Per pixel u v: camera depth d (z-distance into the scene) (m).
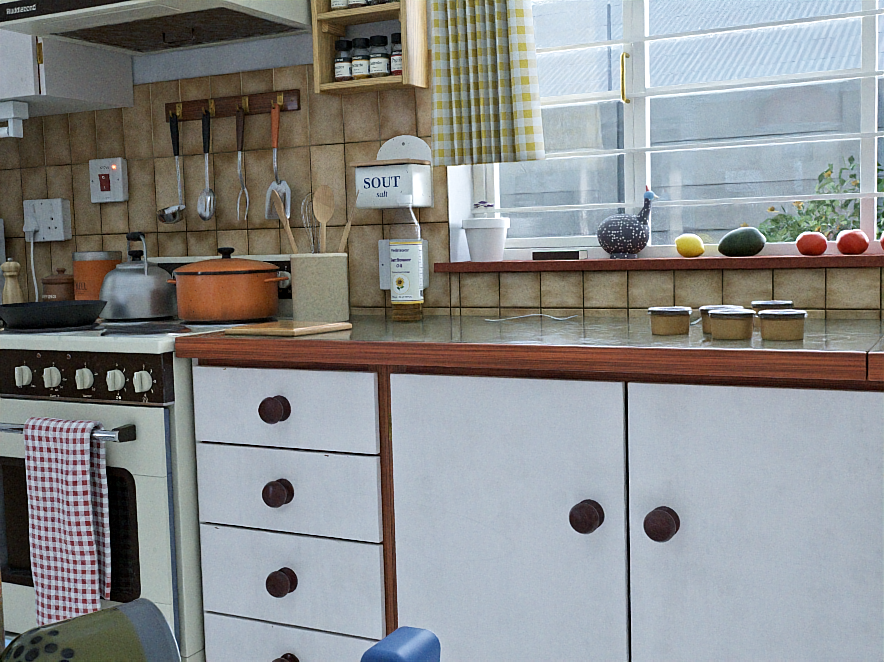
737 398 1.623
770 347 1.598
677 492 1.679
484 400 1.821
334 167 2.589
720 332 1.742
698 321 2.060
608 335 1.862
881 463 1.537
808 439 1.581
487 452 1.826
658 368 1.645
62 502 2.099
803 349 1.559
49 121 3.009
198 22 2.445
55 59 2.620
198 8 2.284
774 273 2.136
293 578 2.033
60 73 2.634
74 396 2.182
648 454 1.695
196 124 2.771
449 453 1.861
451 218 2.476
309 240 2.412
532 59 2.279
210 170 2.763
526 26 2.268
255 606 2.088
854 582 1.568
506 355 1.761
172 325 2.283
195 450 2.154
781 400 1.594
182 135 2.796
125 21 2.395
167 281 2.491
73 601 2.115
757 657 1.644
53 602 2.141
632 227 2.317
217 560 2.123
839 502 1.568
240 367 2.059
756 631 1.641
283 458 2.027
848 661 1.582
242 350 2.012
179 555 2.128
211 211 2.717
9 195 3.107
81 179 2.972
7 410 2.258
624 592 1.734
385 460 1.943
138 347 2.080
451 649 1.893
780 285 2.132
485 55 2.316
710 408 1.644
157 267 2.615
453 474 1.861
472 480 1.844
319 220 2.300
